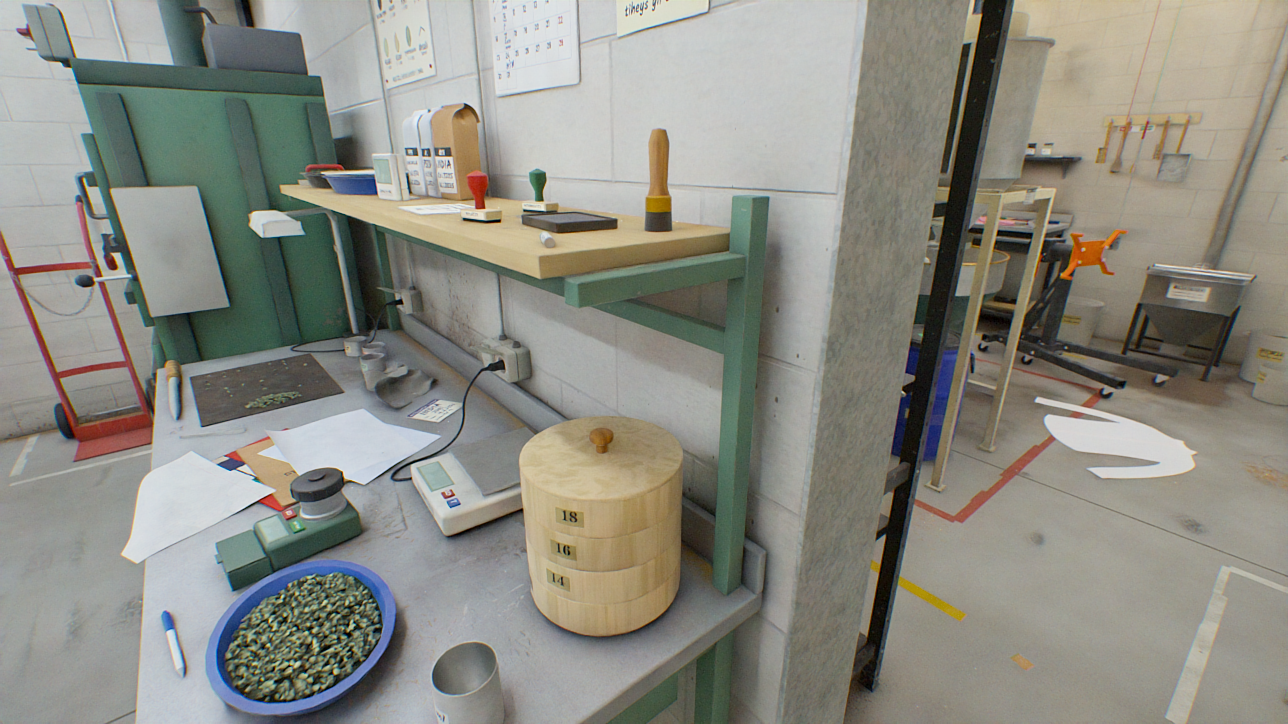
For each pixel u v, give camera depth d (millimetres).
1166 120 3992
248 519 942
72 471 2691
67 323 3018
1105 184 4378
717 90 666
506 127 1094
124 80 1493
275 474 1064
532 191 1070
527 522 705
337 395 1428
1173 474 2643
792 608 760
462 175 1050
